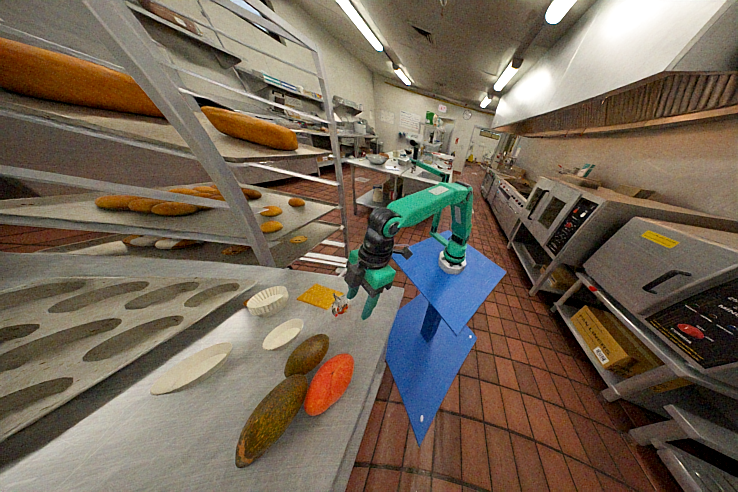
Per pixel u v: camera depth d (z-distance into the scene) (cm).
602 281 133.4
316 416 41.0
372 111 642.2
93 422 41.3
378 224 29.6
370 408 85.5
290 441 38.9
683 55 95.2
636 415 135.9
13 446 40.3
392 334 129.1
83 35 167.6
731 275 95.0
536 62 263.7
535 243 278.1
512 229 268.2
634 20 124.7
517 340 149.7
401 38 308.8
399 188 304.4
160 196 69.4
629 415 134.3
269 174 267.7
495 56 273.5
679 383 124.9
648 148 200.9
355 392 43.9
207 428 39.9
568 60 179.5
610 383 127.1
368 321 56.6
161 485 36.6
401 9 241.1
